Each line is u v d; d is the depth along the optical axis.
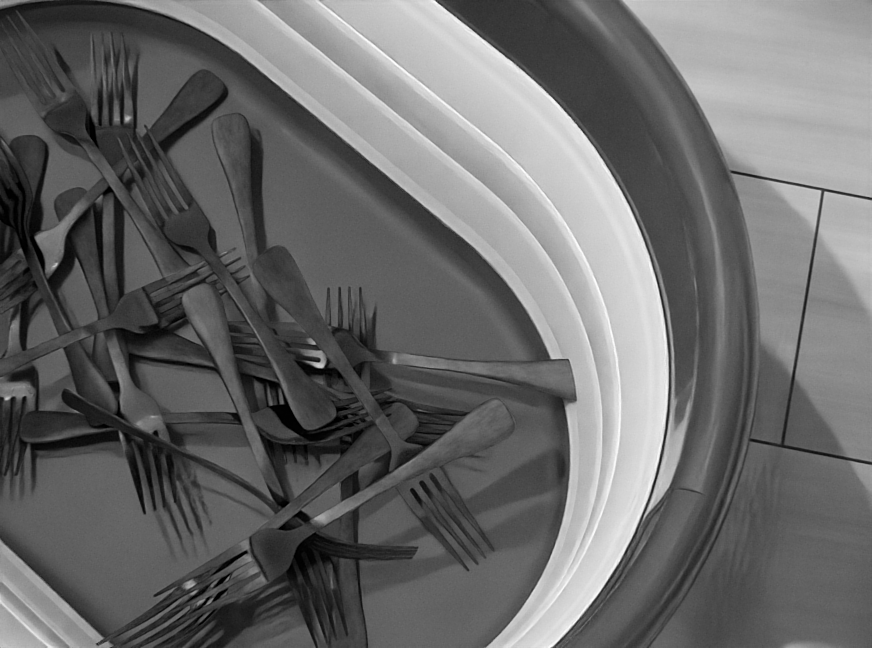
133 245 1.091
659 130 0.827
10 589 0.943
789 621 1.023
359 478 1.048
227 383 1.038
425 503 1.033
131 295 1.062
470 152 0.980
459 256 1.076
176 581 0.989
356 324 1.074
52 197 1.101
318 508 1.043
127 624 0.988
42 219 1.097
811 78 1.116
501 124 0.939
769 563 1.032
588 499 0.958
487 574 1.031
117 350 1.046
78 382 1.047
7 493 1.049
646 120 0.833
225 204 1.097
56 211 1.088
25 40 1.093
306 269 1.084
